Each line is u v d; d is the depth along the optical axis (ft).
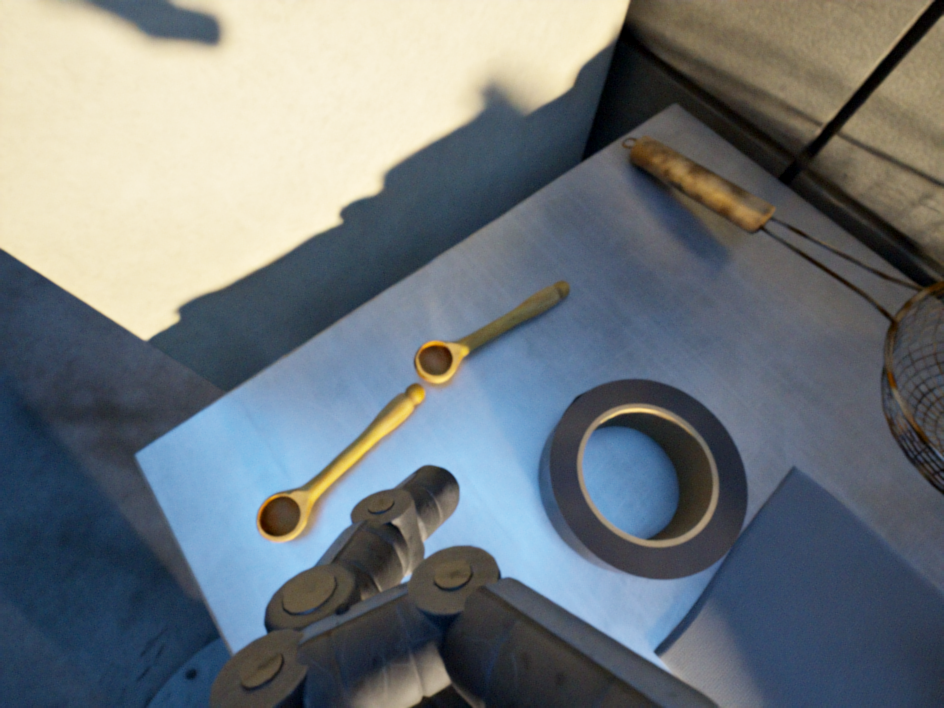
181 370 3.963
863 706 0.889
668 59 1.543
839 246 1.294
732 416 1.111
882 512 1.026
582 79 1.599
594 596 0.966
